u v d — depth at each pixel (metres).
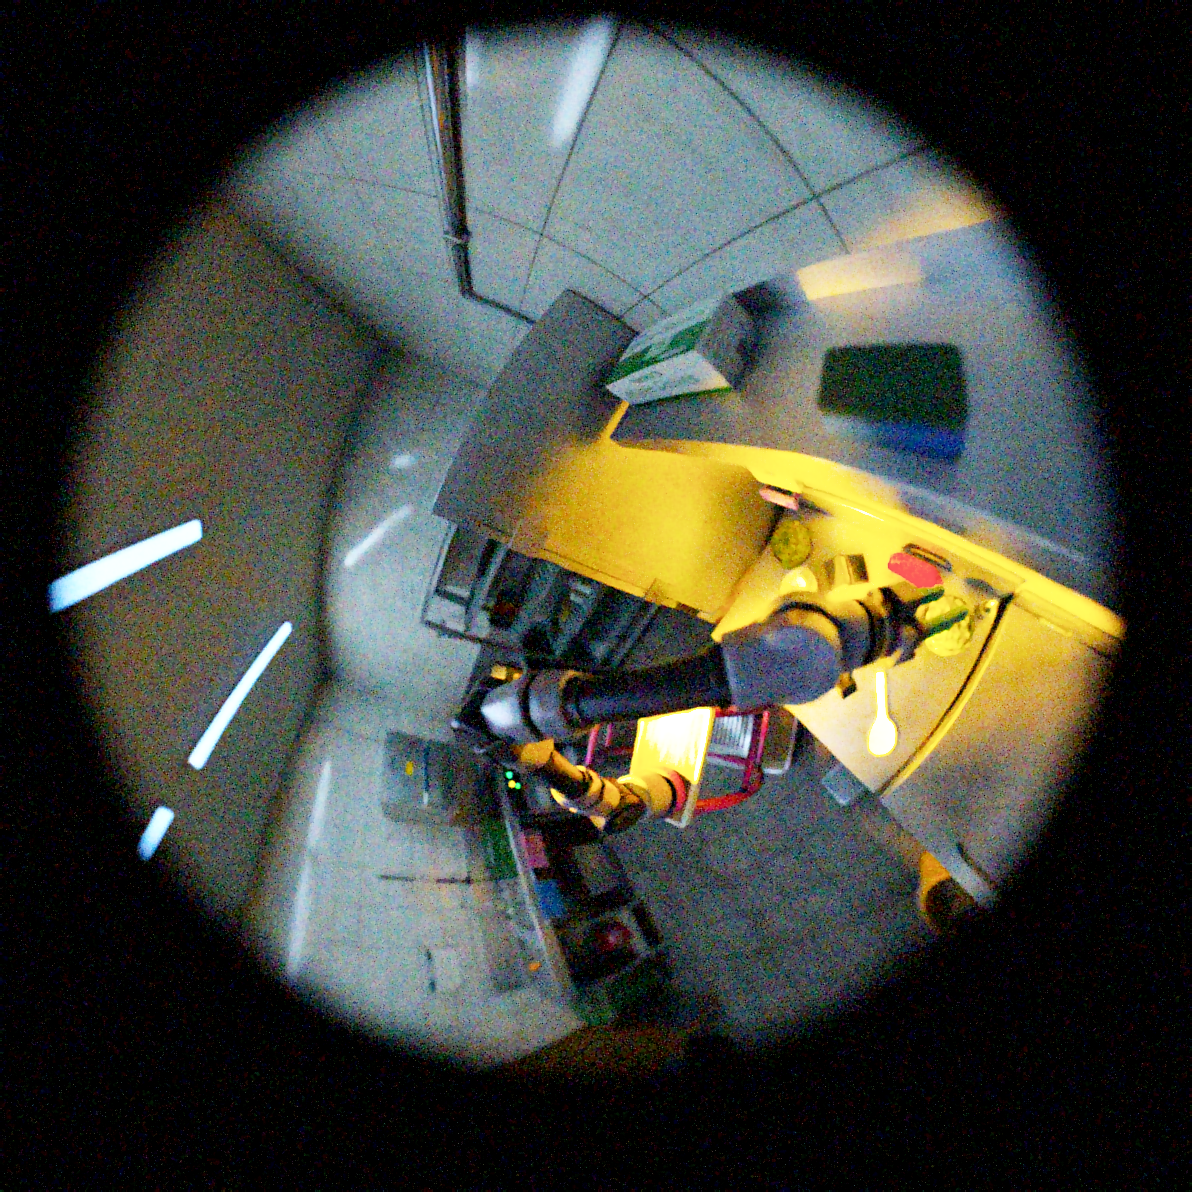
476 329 0.622
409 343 0.923
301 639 1.205
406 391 1.287
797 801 0.652
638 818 0.411
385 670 1.961
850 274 0.067
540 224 0.169
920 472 0.060
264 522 0.636
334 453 1.159
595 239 0.186
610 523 0.538
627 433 0.383
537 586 1.780
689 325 0.202
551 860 1.254
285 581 0.933
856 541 0.462
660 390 0.295
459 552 1.860
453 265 0.284
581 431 0.449
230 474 0.334
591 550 0.547
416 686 2.145
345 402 1.002
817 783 0.633
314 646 1.461
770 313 0.180
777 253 0.101
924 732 0.148
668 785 0.489
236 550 0.452
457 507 0.427
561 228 0.174
